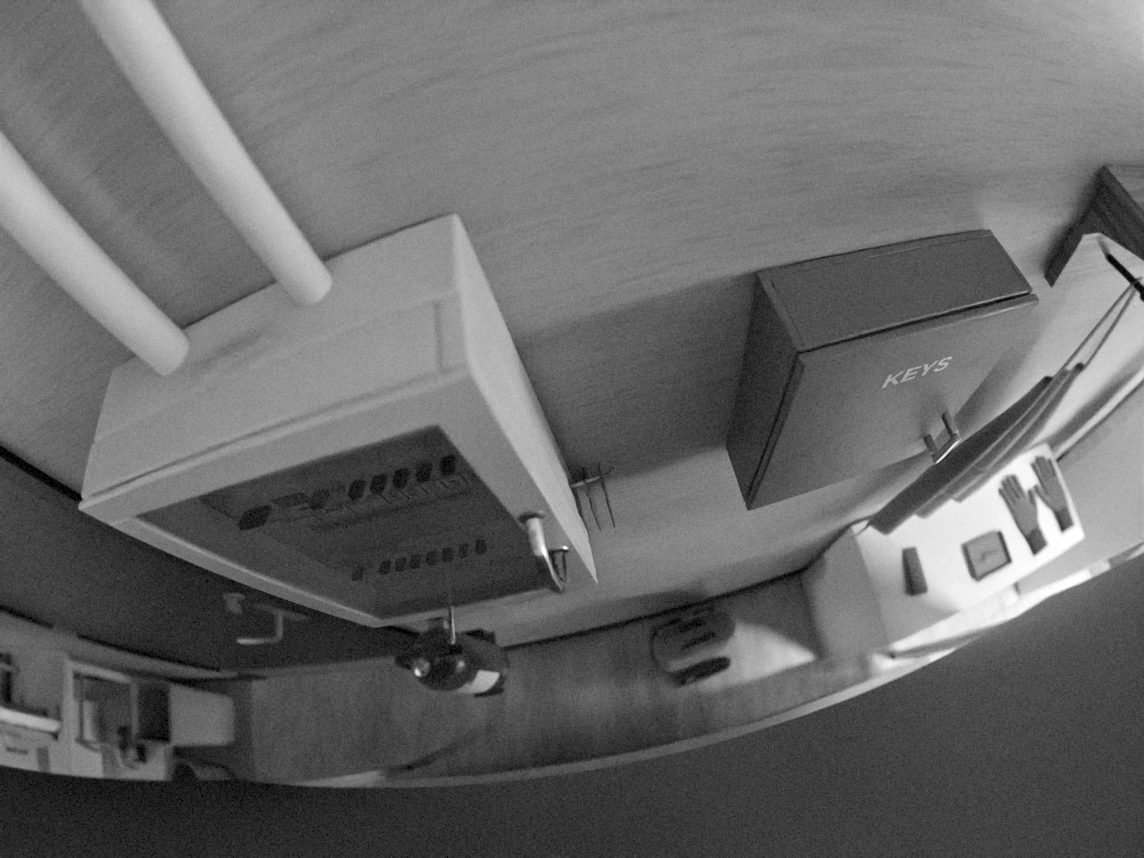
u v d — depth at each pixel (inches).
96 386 12.35
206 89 6.93
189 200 8.79
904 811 8.22
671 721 62.61
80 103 5.80
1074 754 5.51
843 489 36.70
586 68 8.64
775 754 21.16
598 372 17.60
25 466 14.14
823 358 12.81
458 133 9.42
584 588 45.35
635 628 69.39
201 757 69.30
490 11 7.32
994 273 12.82
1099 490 38.76
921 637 59.17
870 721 20.13
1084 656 10.57
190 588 30.12
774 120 10.07
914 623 41.25
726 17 7.84
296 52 7.02
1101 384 34.12
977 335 13.19
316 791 31.27
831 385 14.09
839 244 13.92
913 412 17.38
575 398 18.71
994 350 14.35
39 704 47.08
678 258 13.63
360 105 8.35
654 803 18.12
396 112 8.69
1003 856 4.13
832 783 13.01
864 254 14.04
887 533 40.13
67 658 50.74
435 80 8.30
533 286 13.64
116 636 42.44
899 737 14.92
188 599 32.30
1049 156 10.62
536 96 9.02
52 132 5.90
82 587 27.72
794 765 17.52
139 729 58.40
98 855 7.83
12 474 13.92
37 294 8.81
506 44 7.95
